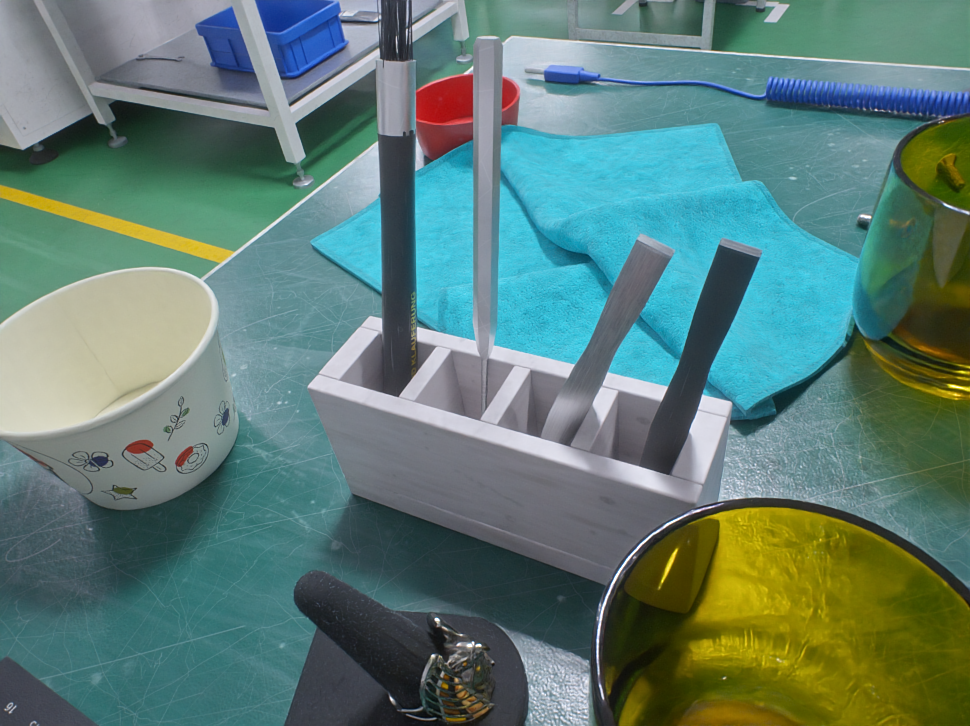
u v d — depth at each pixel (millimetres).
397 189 225
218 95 2066
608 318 189
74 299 313
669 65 538
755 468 273
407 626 205
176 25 2589
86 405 328
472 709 210
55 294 309
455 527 268
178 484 295
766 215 375
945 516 250
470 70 580
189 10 2615
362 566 265
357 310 375
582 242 353
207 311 306
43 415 308
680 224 365
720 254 162
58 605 270
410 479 259
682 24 2555
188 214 2035
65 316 314
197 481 301
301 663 241
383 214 231
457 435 225
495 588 251
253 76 2137
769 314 329
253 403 334
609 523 220
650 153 445
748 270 161
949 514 250
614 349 194
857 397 291
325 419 257
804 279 343
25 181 2319
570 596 246
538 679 227
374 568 263
